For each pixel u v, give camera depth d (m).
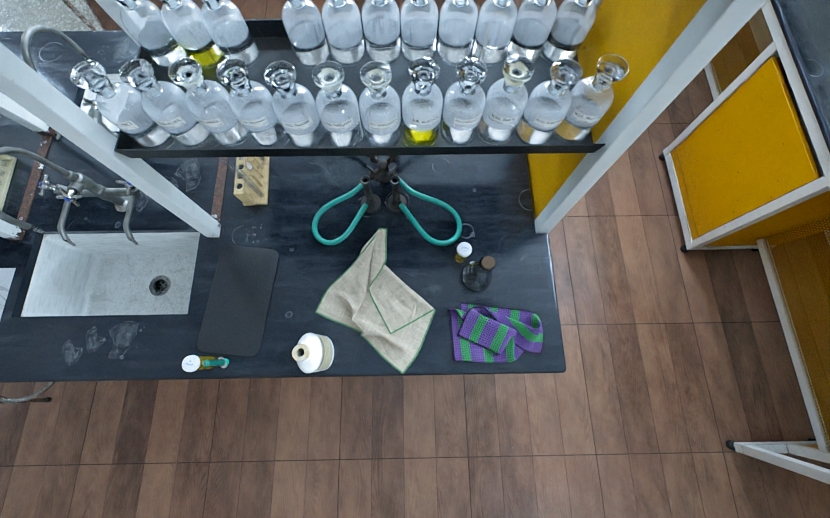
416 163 1.045
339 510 1.500
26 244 0.970
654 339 1.702
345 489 1.521
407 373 0.883
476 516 1.496
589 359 1.675
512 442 1.575
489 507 1.505
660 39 0.505
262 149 0.630
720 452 1.569
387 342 0.896
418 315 0.919
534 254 0.969
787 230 1.533
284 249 0.969
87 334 0.904
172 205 0.800
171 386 1.633
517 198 1.015
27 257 0.960
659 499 1.517
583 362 1.671
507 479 1.535
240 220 0.992
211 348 0.892
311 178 1.029
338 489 1.523
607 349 1.688
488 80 0.712
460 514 1.498
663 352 1.685
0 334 0.903
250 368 0.884
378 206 0.994
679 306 1.746
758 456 1.418
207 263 0.958
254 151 0.639
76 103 1.106
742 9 0.392
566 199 0.804
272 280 0.941
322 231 0.984
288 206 1.005
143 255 1.166
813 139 1.136
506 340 0.878
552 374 1.655
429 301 0.932
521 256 0.967
